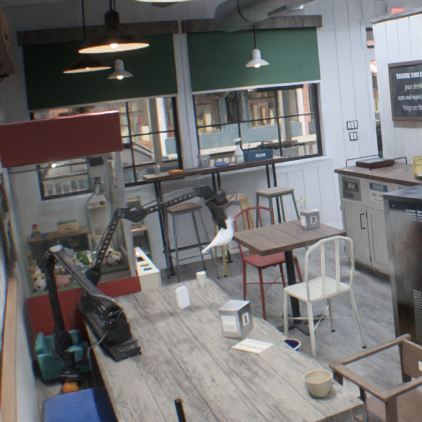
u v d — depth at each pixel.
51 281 2.431
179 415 1.699
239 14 5.283
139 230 5.660
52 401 2.249
